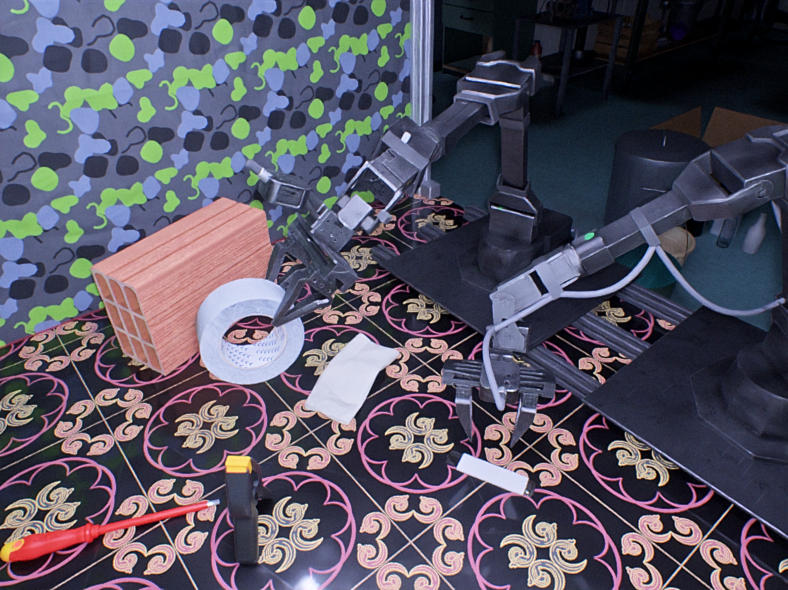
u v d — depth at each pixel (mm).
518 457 857
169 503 805
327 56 1235
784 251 731
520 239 1124
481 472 832
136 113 1041
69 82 955
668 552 738
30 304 1073
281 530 769
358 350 1040
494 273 1143
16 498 817
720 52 5588
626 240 688
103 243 1107
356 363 986
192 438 896
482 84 847
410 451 869
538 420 914
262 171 618
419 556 737
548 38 4813
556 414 924
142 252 980
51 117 961
